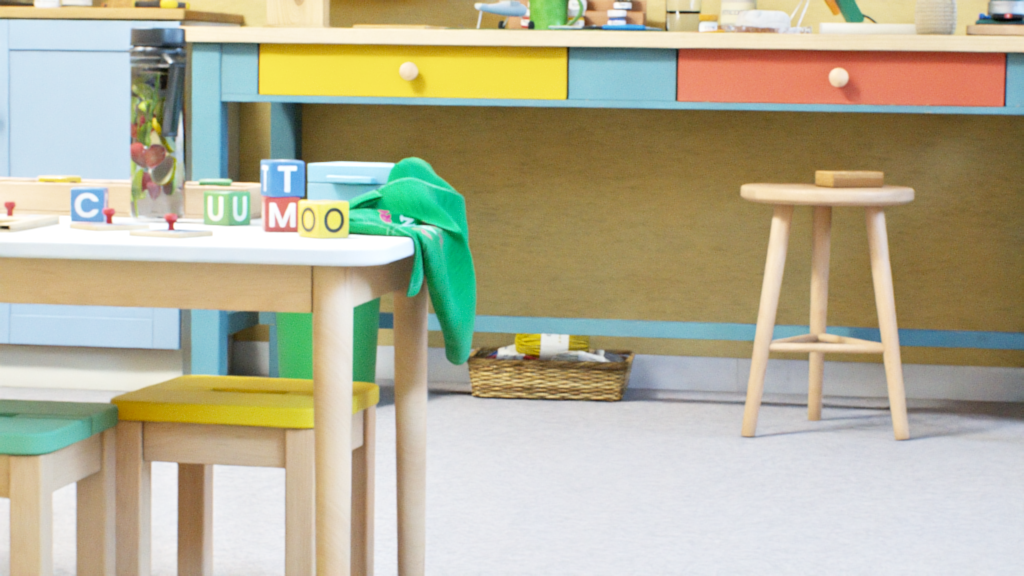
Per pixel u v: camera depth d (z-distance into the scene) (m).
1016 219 5.209
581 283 5.382
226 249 2.641
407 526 3.109
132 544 3.014
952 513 3.877
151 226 2.913
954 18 4.613
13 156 5.152
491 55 4.735
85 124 5.119
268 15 4.911
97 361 5.202
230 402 2.989
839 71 4.592
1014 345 4.876
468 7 5.378
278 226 2.832
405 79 4.741
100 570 2.947
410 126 5.422
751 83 4.653
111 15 5.080
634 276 5.360
